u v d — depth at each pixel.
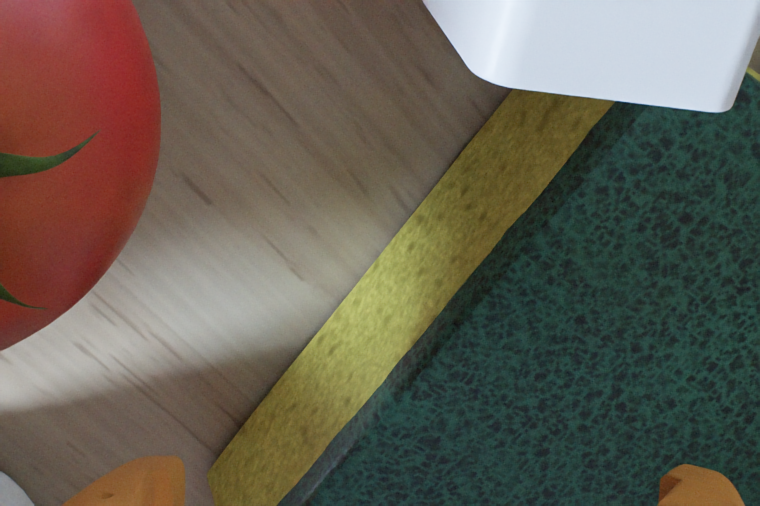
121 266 0.186
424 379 0.168
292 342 0.199
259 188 0.184
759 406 0.181
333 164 0.185
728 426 0.181
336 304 0.197
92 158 0.132
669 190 0.161
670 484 0.144
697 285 0.168
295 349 0.200
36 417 0.197
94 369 0.194
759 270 0.169
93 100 0.130
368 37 0.176
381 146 0.185
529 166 0.169
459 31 0.118
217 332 0.195
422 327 0.172
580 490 0.182
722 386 0.178
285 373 0.199
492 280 0.164
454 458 0.175
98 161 0.133
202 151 0.179
